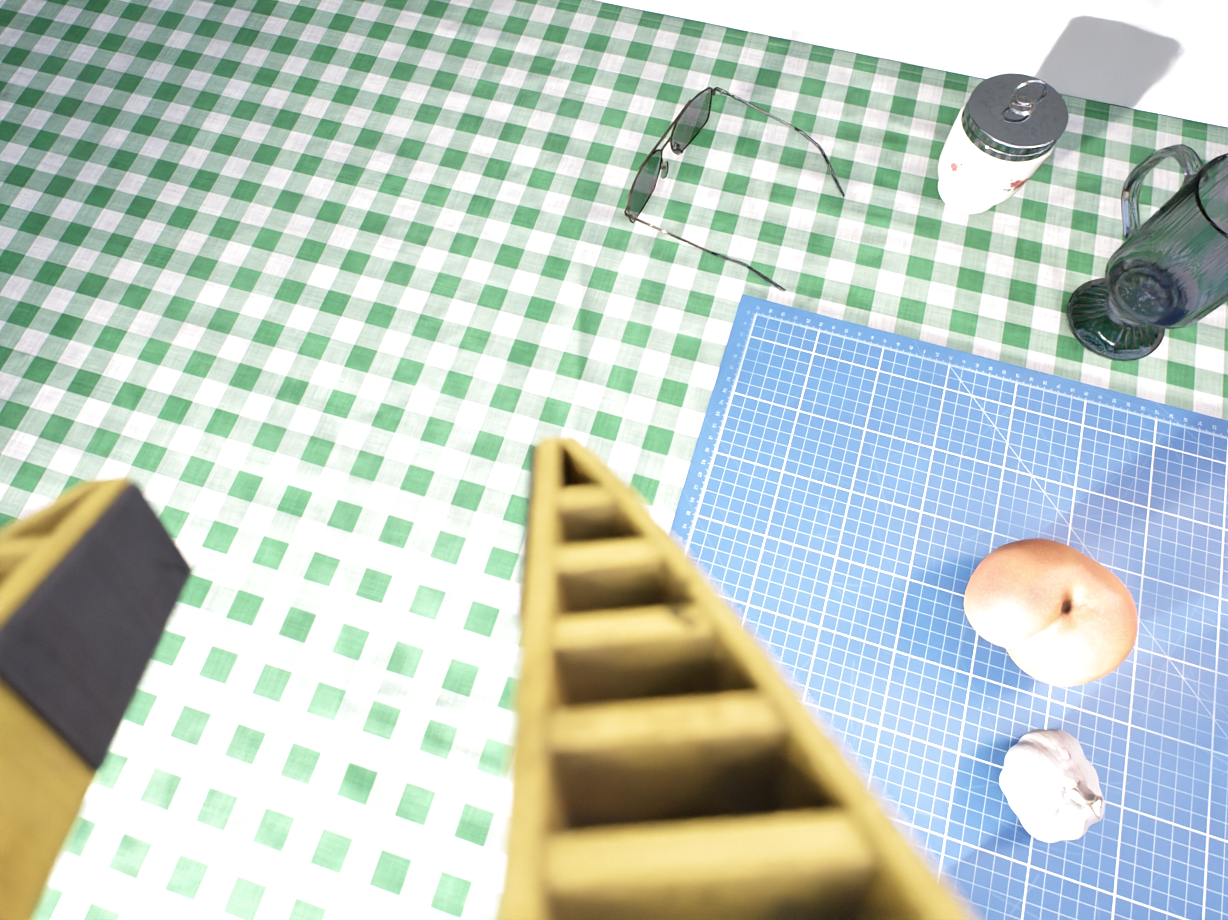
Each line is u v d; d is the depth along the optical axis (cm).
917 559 49.9
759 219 59.8
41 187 62.7
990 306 56.6
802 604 49.1
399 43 67.2
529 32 67.3
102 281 59.4
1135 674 47.1
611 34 66.9
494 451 53.6
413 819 45.6
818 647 48.1
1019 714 46.5
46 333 57.9
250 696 48.3
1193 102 60.5
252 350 56.9
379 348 56.7
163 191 62.3
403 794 46.1
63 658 7.7
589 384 55.2
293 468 53.6
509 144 63.0
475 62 66.2
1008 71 62.8
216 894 44.5
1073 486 51.3
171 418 55.2
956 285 57.3
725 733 5.3
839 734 46.3
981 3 58.2
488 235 59.9
